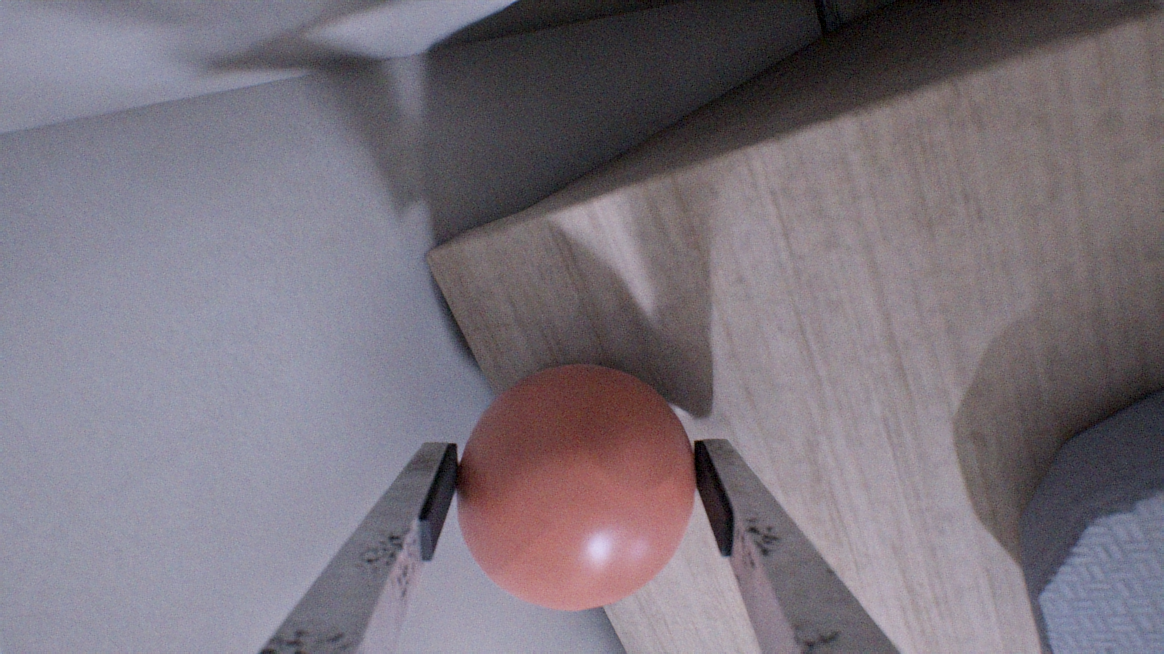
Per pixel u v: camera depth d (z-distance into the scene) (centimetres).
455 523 19.8
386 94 20.1
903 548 15.2
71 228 13.0
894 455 14.1
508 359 19.2
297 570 15.7
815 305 13.3
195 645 13.7
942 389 12.8
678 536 13.8
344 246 18.1
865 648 8.7
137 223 14.0
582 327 17.0
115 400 13.2
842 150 11.6
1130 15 8.9
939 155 10.8
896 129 11.0
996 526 13.7
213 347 14.8
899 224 11.7
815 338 13.7
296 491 15.9
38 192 12.6
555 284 16.7
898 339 12.7
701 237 13.9
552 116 27.3
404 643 17.8
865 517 15.3
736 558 12.1
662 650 22.7
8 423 11.8
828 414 14.4
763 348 14.4
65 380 12.5
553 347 17.9
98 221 13.4
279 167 16.8
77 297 12.9
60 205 12.9
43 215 12.6
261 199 16.3
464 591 19.7
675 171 13.5
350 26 15.3
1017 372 11.9
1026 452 12.5
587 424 12.8
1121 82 9.2
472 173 22.8
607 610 23.2
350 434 17.4
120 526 12.9
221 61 13.7
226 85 15.6
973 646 15.5
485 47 24.4
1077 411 11.7
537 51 27.1
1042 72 9.6
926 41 20.3
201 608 13.9
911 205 11.4
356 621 9.3
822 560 10.6
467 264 18.0
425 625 18.4
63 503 12.2
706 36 43.4
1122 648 10.9
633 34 34.6
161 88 13.8
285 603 15.3
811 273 13.0
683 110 38.5
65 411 12.5
